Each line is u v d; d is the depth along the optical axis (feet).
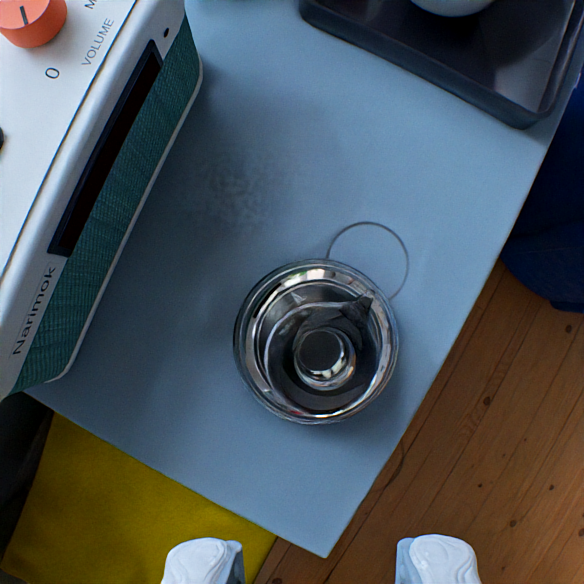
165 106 0.961
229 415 1.144
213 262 1.138
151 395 1.149
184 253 1.140
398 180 1.119
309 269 0.989
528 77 1.082
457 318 1.120
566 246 2.523
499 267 3.623
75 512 2.109
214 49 1.128
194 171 1.136
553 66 1.075
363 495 1.137
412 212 1.119
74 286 0.940
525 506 3.648
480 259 1.116
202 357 1.143
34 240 0.707
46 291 0.812
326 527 1.141
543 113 1.012
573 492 3.631
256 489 1.145
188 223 1.138
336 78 1.119
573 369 3.614
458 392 3.653
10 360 0.789
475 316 3.637
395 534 3.691
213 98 1.131
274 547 3.727
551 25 1.076
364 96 1.118
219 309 1.140
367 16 1.094
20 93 0.695
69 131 0.698
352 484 1.137
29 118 0.695
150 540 2.107
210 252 1.138
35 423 3.174
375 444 1.133
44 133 0.695
